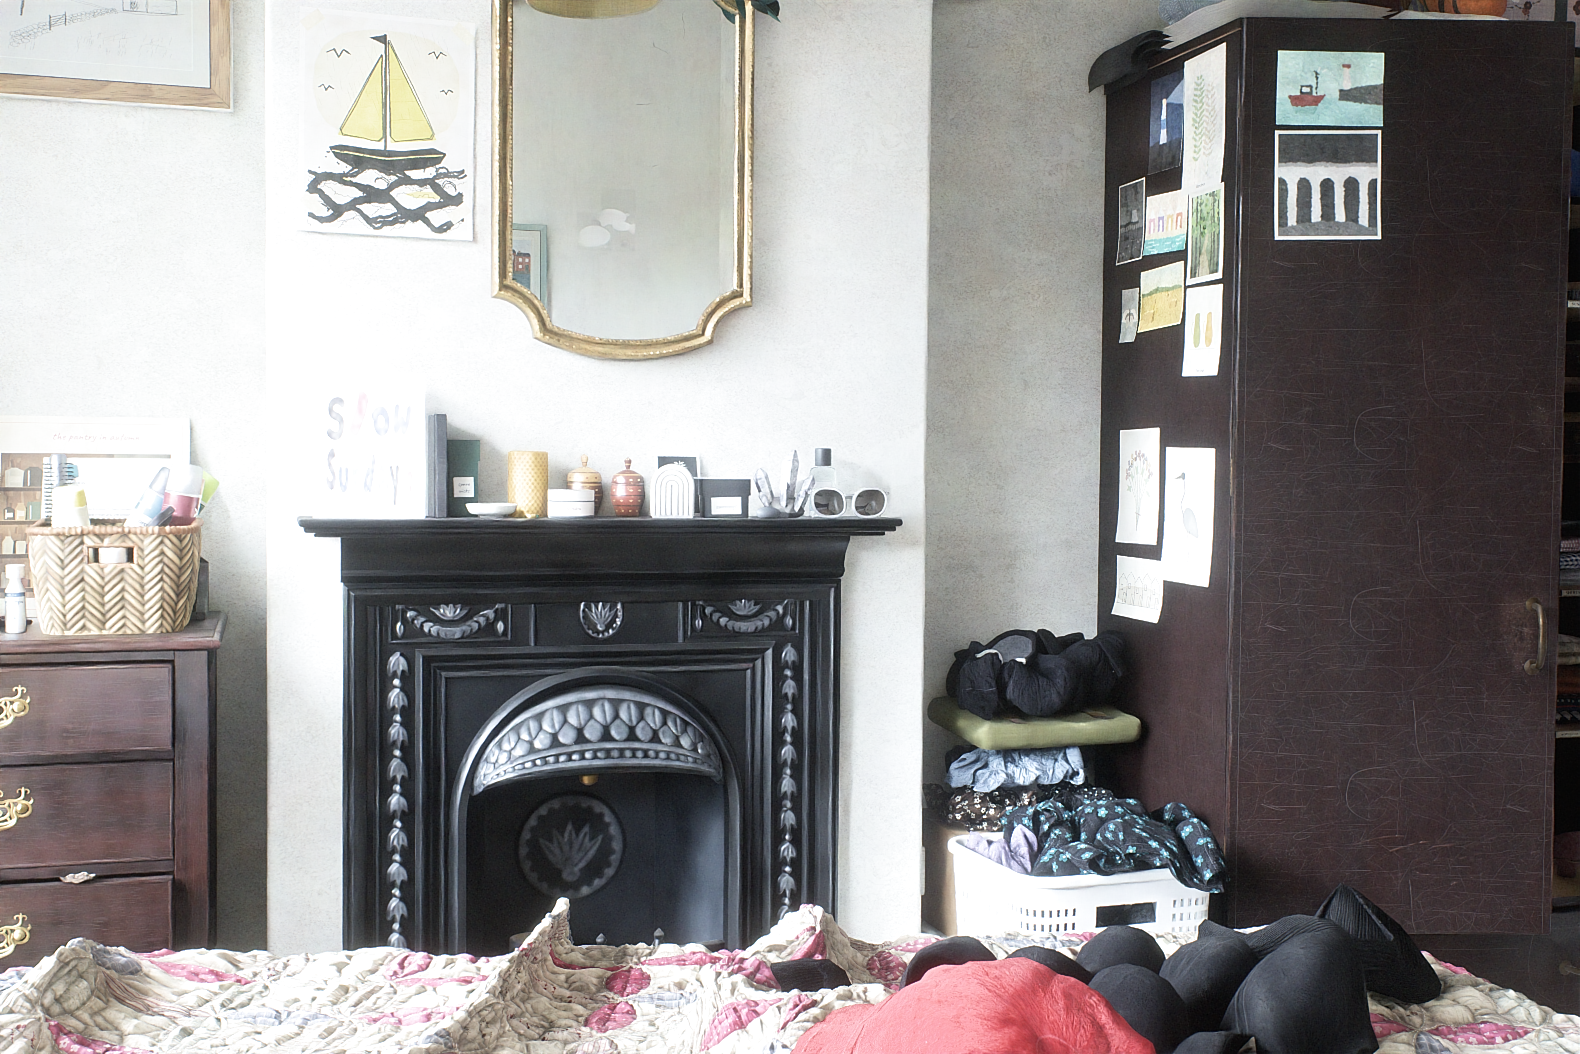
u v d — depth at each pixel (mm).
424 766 2694
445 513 2612
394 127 2671
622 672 2772
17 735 2414
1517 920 2933
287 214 2633
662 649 2791
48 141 2834
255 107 2923
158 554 2513
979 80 3295
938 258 3285
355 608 2643
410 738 2695
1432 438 2896
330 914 2693
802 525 2733
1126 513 3252
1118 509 3291
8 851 2445
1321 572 2900
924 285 2933
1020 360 3342
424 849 2700
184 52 2875
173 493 2604
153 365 2893
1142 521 3191
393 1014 1476
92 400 2868
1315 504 2895
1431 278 2886
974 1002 1031
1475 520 2904
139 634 2518
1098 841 2772
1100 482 3362
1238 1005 1264
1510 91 2878
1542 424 2901
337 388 2559
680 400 2820
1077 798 3022
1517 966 3089
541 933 1542
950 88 3278
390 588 2660
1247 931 1755
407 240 2685
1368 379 2889
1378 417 2892
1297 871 2918
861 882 2943
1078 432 3383
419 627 2686
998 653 3062
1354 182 2873
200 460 2920
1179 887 2773
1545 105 2880
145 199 2879
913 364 2933
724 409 2841
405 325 2690
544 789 3039
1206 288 2976
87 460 2844
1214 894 2960
